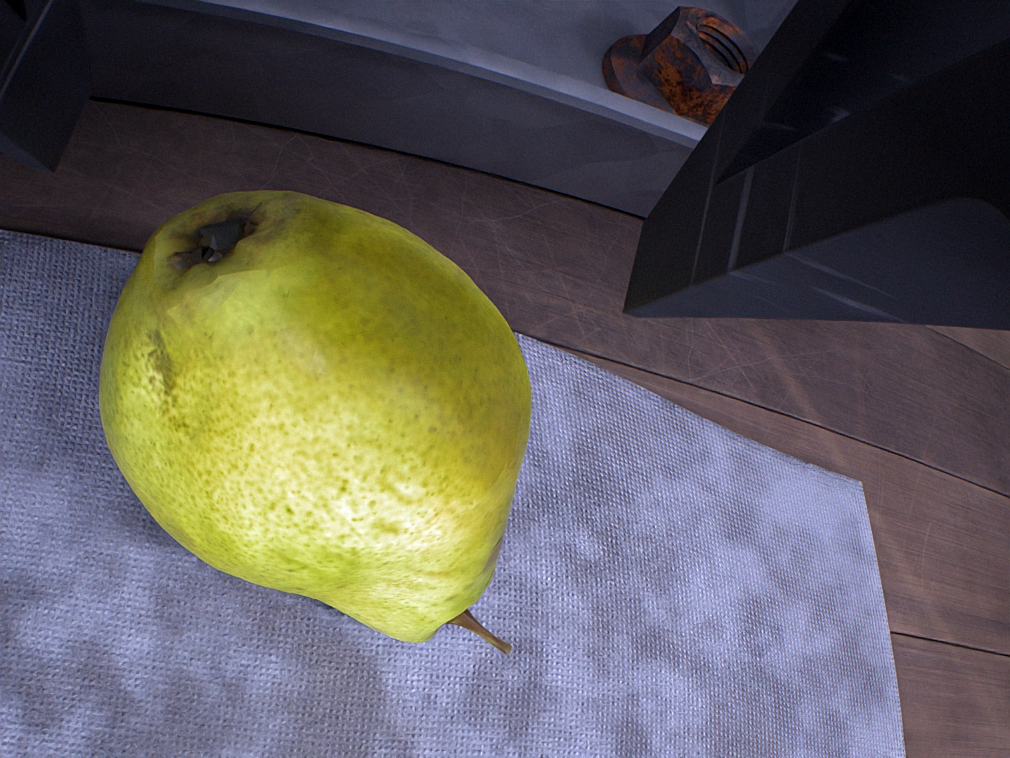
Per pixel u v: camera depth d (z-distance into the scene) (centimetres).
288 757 20.6
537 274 26.4
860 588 29.4
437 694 22.3
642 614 25.3
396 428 15.0
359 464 15.2
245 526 16.3
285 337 14.4
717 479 27.5
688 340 28.5
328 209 14.8
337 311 14.4
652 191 26.8
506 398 16.2
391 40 19.5
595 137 24.0
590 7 30.2
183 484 16.2
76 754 18.7
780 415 29.6
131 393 15.9
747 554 27.4
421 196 25.3
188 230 15.1
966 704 31.0
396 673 22.0
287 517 16.0
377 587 18.4
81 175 21.1
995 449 35.4
